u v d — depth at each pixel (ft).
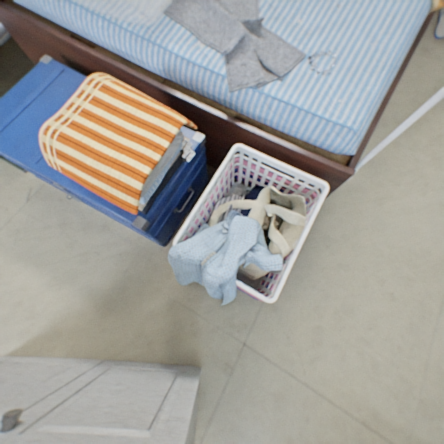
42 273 3.349
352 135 2.212
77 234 3.514
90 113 2.002
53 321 3.161
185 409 1.948
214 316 3.143
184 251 2.054
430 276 3.287
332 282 3.265
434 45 4.494
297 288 3.243
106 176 1.873
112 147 1.897
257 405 2.856
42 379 2.386
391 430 2.797
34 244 3.476
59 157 1.972
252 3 2.644
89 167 1.898
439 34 4.510
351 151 2.285
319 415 2.829
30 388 2.220
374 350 3.022
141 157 1.876
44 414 1.806
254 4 2.638
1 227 3.559
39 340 3.098
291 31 2.551
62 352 3.051
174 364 2.985
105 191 1.941
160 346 3.046
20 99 2.853
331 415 2.830
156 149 1.908
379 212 3.567
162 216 2.725
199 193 3.639
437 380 2.937
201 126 2.861
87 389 2.248
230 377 2.938
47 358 2.995
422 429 2.803
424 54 4.442
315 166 2.451
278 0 2.667
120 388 2.246
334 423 2.809
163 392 2.212
